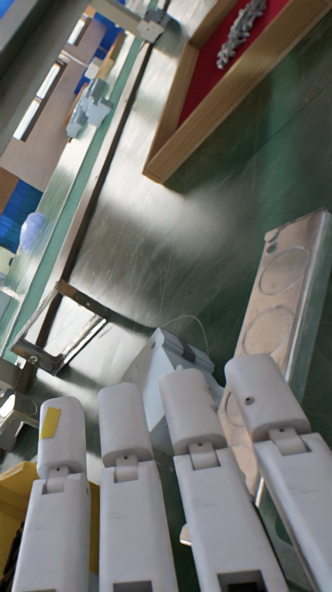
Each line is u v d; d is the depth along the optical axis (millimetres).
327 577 84
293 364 159
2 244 5141
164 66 1065
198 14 997
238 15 681
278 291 180
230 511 103
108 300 612
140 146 888
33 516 124
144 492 118
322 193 310
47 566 108
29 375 805
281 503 104
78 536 115
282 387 131
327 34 413
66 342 698
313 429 227
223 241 403
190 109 672
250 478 149
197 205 494
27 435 650
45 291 988
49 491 135
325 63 391
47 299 588
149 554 101
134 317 503
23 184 5055
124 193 821
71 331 702
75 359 619
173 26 1228
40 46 1255
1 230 4969
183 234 491
